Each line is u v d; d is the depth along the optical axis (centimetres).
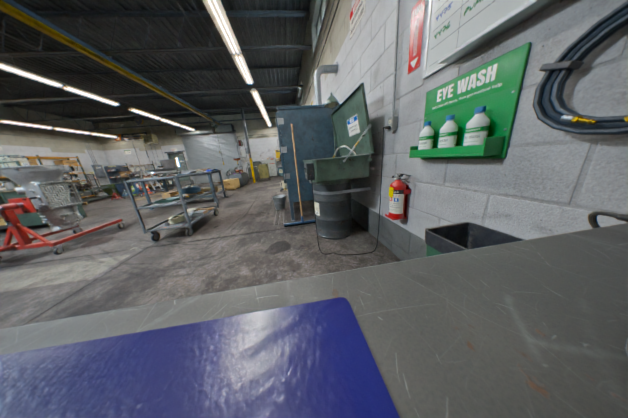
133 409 5.4
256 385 5.7
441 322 7.3
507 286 8.8
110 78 490.4
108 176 897.0
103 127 864.7
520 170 58.3
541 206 54.4
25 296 131.1
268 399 5.4
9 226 189.5
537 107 48.6
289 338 7.2
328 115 211.2
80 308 113.5
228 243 188.4
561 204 50.5
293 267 135.4
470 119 70.8
